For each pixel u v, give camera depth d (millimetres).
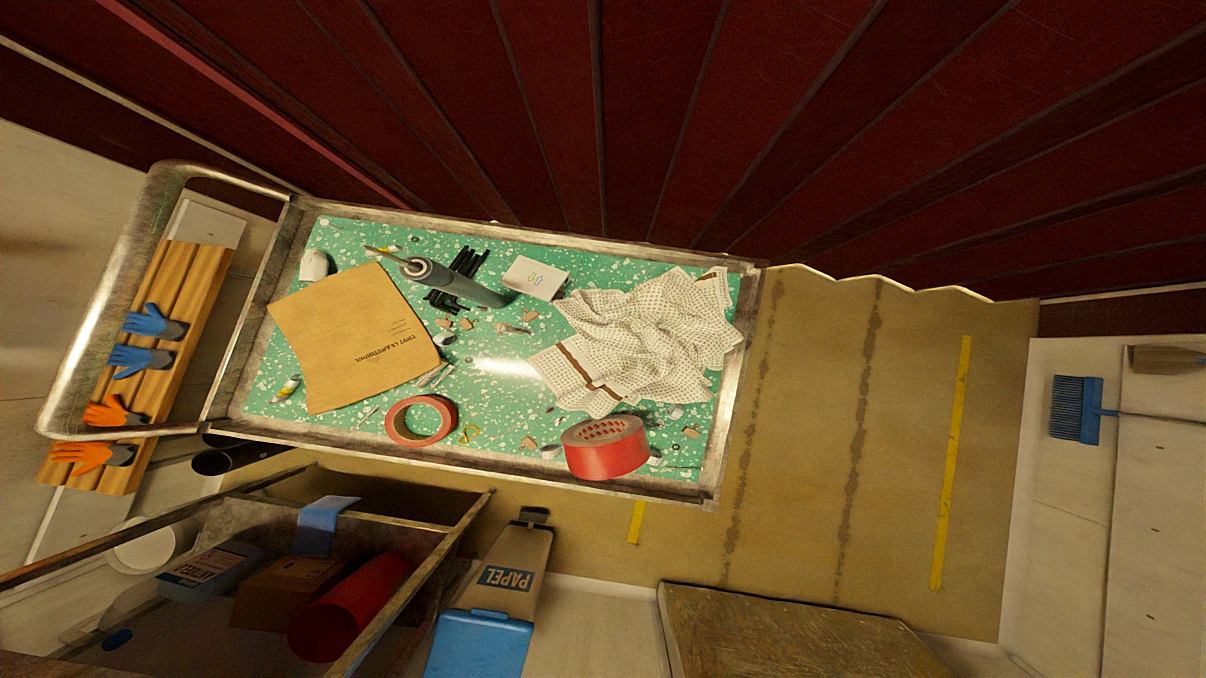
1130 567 911
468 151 728
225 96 732
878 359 1243
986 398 1224
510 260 404
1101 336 1086
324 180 1133
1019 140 502
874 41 384
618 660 885
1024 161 581
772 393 1229
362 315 392
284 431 383
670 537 1169
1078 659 965
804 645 950
